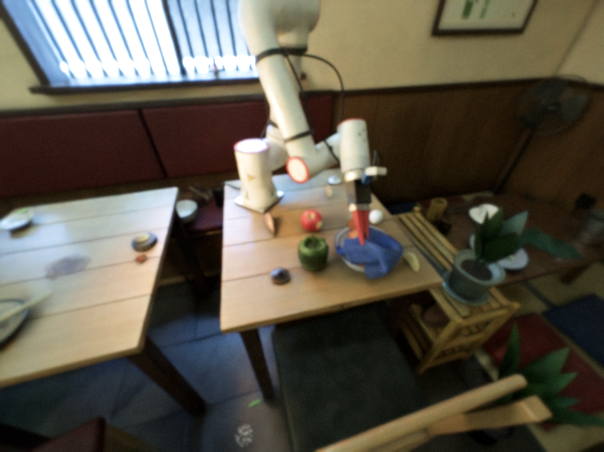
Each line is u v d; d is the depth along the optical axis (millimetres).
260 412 1003
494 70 1565
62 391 1067
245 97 1296
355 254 630
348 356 754
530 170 1935
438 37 1366
